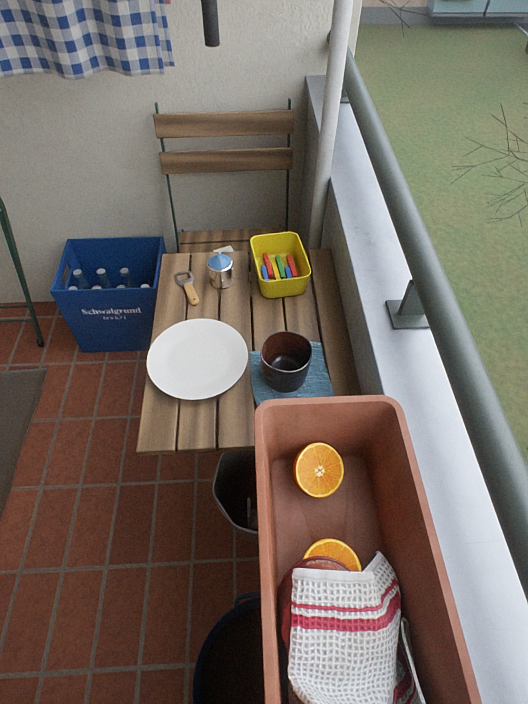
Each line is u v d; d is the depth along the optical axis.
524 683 0.429
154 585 1.270
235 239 1.467
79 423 1.578
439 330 0.563
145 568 1.297
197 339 0.872
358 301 0.749
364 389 0.789
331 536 0.582
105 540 1.342
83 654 1.170
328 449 0.609
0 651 1.171
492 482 0.448
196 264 1.013
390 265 0.787
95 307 1.561
